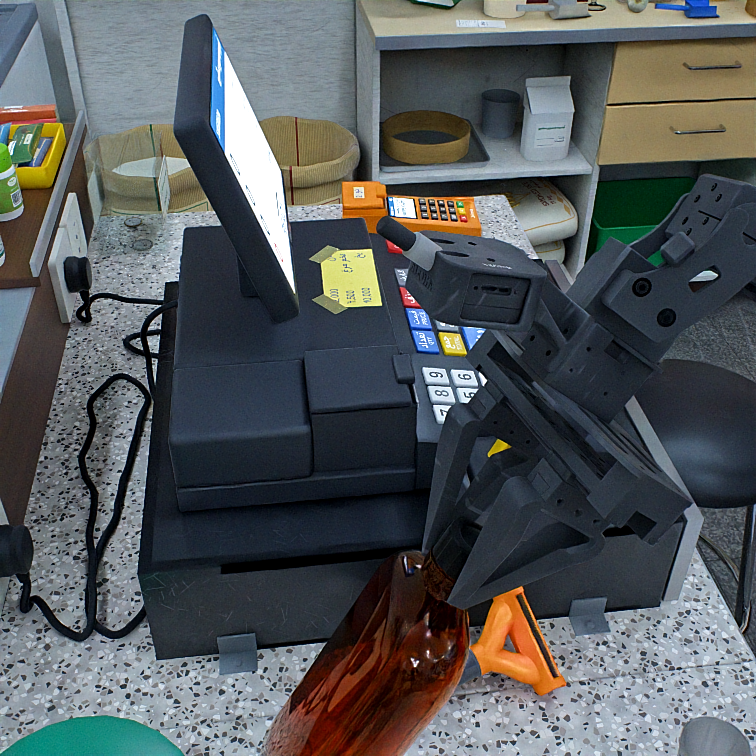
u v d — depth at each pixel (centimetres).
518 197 270.8
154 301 110.4
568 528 42.4
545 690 69.5
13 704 70.1
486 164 250.8
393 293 86.3
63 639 74.8
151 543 69.2
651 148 247.1
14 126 116.3
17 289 92.7
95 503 86.1
